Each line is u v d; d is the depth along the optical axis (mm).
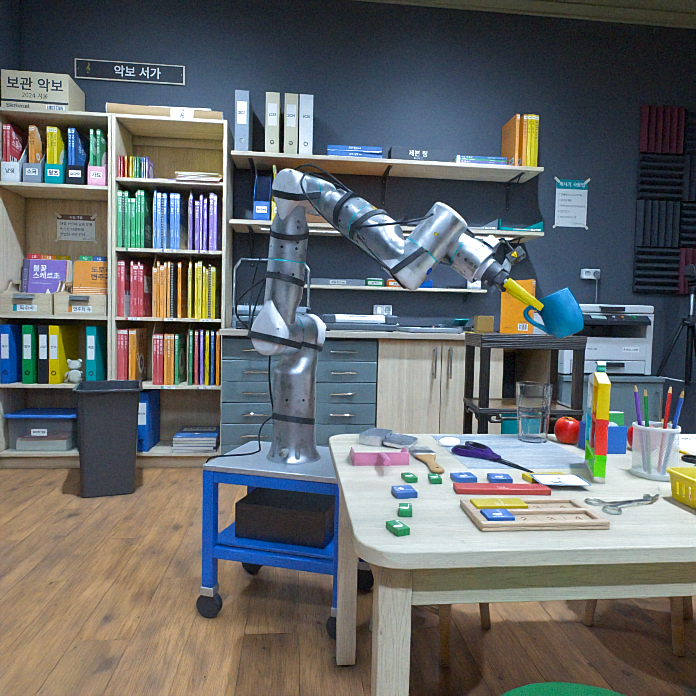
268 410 2830
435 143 3413
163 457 3035
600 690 779
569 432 1298
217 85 3261
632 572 757
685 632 1523
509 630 1513
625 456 1206
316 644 1428
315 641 1441
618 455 1214
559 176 3506
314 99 3324
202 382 3035
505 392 3541
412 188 3412
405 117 3386
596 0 3379
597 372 1050
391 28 3350
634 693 1266
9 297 2884
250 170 3306
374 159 3091
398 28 3354
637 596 760
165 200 2974
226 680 1279
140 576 1775
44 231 3181
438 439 1332
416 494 891
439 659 1376
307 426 1570
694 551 726
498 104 3442
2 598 1620
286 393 1551
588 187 3530
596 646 1447
